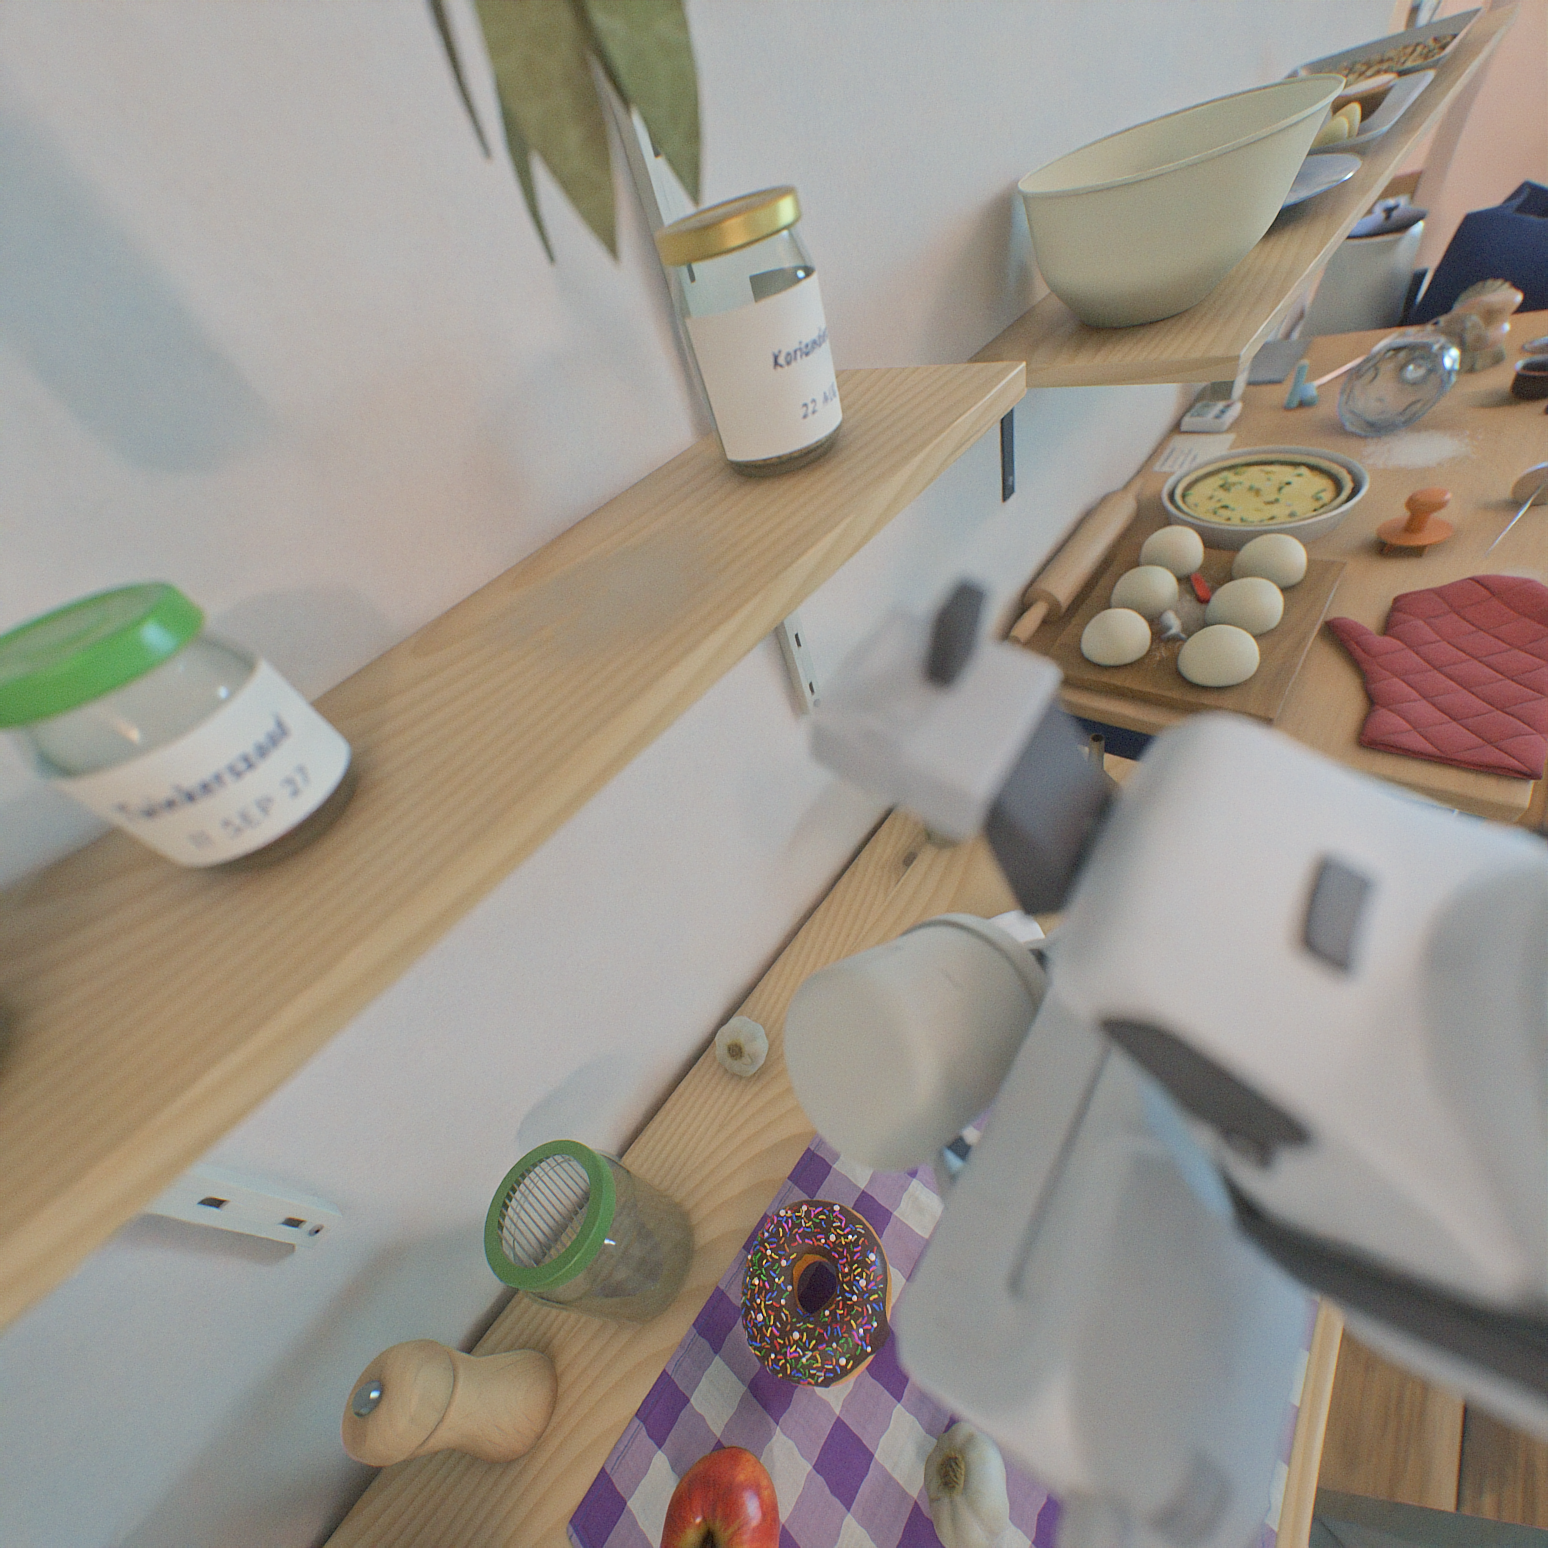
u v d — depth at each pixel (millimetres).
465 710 257
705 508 332
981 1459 380
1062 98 616
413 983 392
